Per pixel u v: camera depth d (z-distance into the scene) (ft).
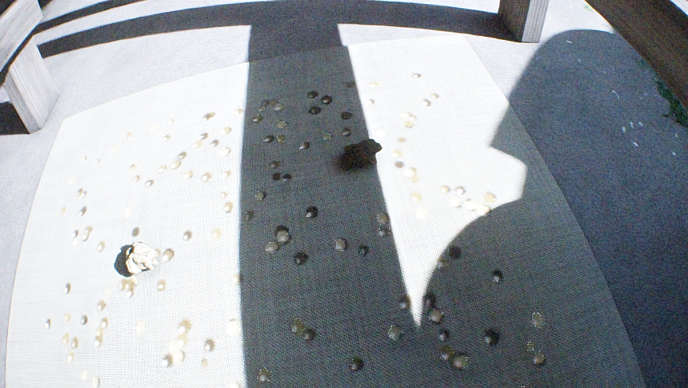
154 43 1.871
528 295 1.045
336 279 1.076
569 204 1.236
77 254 1.093
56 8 2.748
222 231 1.158
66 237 1.130
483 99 1.502
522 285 1.063
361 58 1.650
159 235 1.146
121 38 1.972
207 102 1.504
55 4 2.864
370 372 0.933
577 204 1.237
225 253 1.115
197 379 0.900
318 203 1.217
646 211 1.222
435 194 1.238
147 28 2.002
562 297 1.038
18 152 1.430
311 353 0.958
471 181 1.268
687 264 1.094
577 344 0.957
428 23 1.865
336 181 1.265
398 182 1.263
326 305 1.033
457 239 1.148
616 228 1.182
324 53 1.677
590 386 0.886
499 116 1.447
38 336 0.904
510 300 1.039
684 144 1.439
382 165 1.302
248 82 1.569
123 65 1.768
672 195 1.267
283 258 1.110
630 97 1.600
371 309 1.028
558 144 1.392
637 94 1.620
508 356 0.950
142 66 1.737
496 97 1.512
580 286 1.055
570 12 2.076
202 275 1.073
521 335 0.981
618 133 1.446
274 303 1.033
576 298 1.035
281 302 1.035
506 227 1.171
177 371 0.907
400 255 1.119
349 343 0.975
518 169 1.300
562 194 1.243
